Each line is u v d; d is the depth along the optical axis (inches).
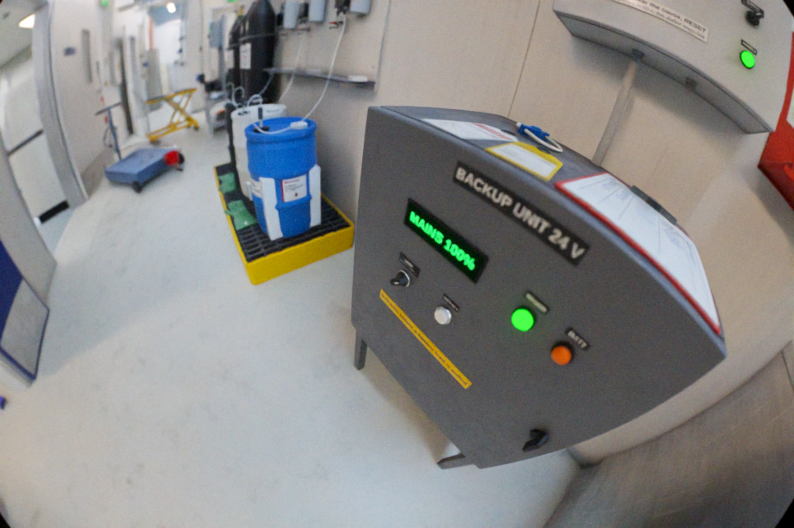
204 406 26.38
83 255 36.87
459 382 15.72
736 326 8.25
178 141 96.13
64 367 18.51
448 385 16.99
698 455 7.34
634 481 13.08
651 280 5.57
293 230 45.41
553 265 8.55
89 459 11.66
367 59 33.39
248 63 54.62
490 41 19.66
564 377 9.28
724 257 9.24
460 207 11.23
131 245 43.74
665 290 5.19
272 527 17.28
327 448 26.73
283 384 32.01
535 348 10.27
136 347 28.45
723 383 8.89
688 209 11.55
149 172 61.60
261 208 41.66
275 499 20.20
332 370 35.11
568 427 9.52
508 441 13.59
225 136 101.41
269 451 24.70
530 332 10.28
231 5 104.69
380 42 29.96
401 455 27.40
